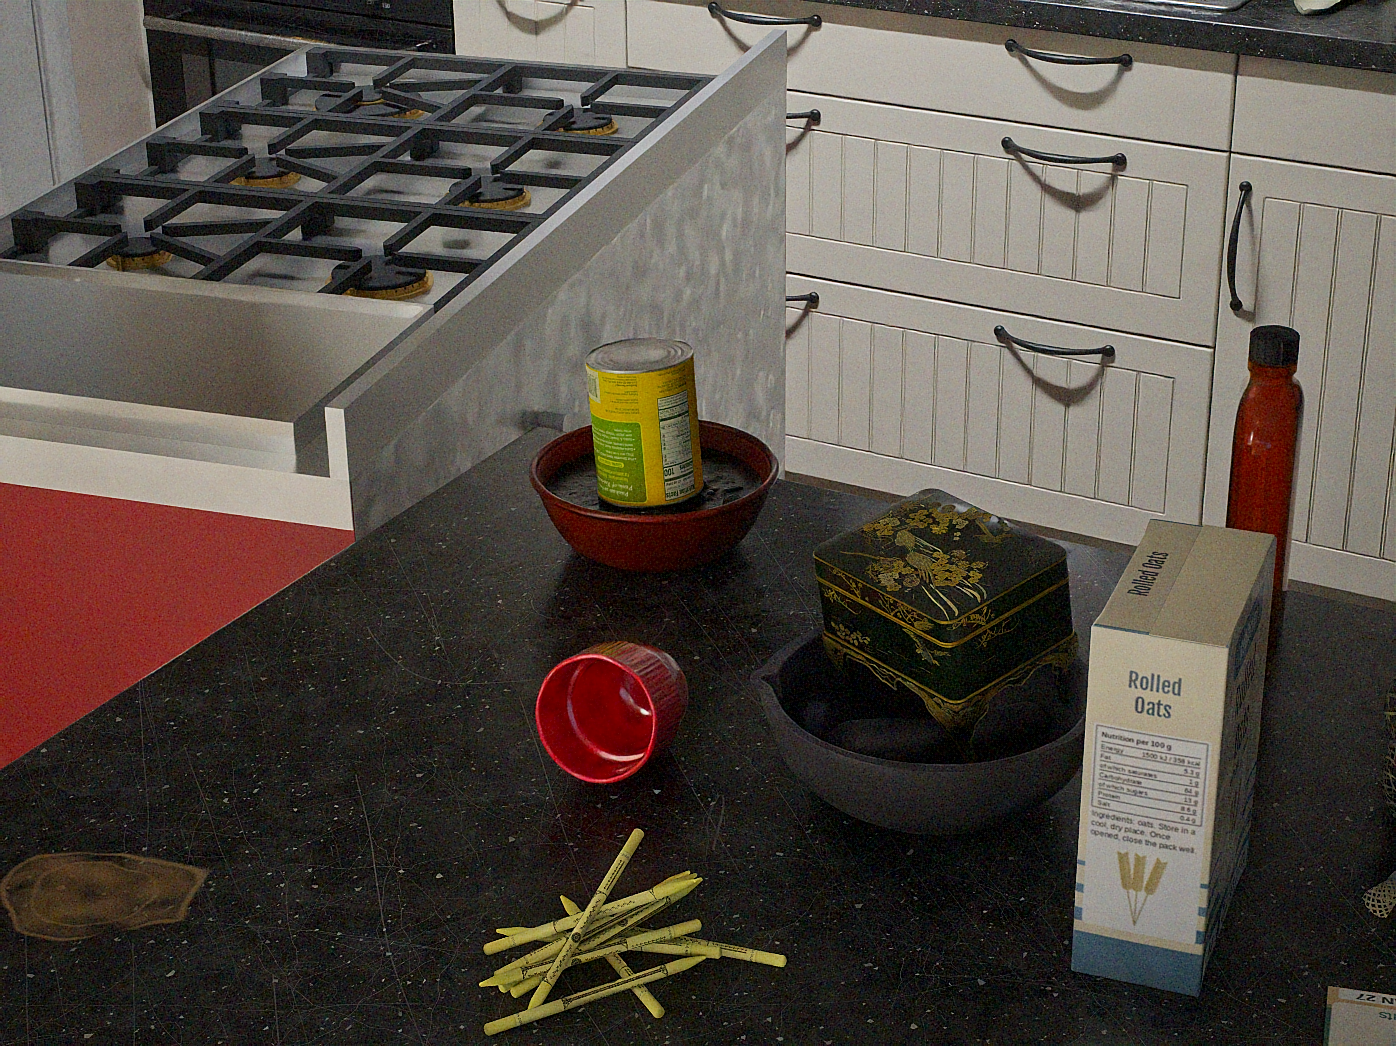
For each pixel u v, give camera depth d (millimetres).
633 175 2554
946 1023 1346
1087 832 1347
